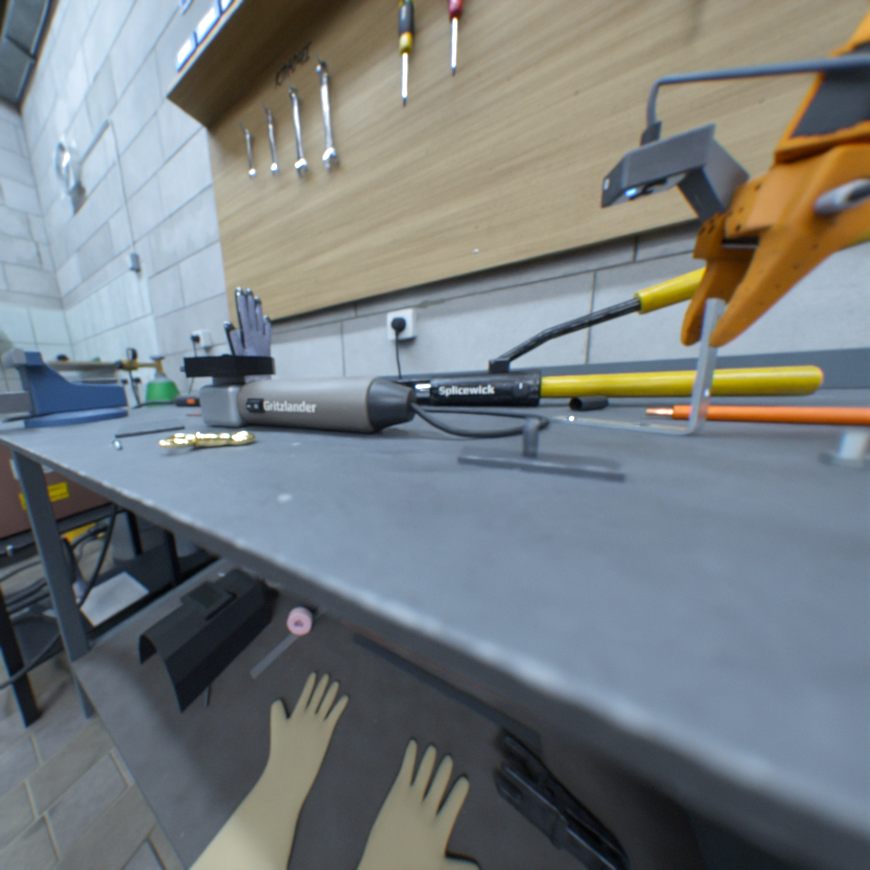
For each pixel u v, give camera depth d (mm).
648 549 88
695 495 120
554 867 404
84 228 1751
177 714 621
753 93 389
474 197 586
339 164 733
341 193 744
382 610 73
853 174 136
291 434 312
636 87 444
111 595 1061
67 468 231
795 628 60
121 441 333
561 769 501
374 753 538
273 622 844
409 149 637
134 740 580
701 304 205
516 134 532
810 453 161
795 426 220
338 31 676
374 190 696
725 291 197
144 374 1591
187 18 980
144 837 576
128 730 598
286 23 703
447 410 399
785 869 258
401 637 70
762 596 68
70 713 808
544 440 223
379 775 508
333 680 672
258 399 333
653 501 117
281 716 596
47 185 1957
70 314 2161
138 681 697
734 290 196
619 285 518
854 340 399
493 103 542
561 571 81
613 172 205
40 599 1252
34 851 567
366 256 737
